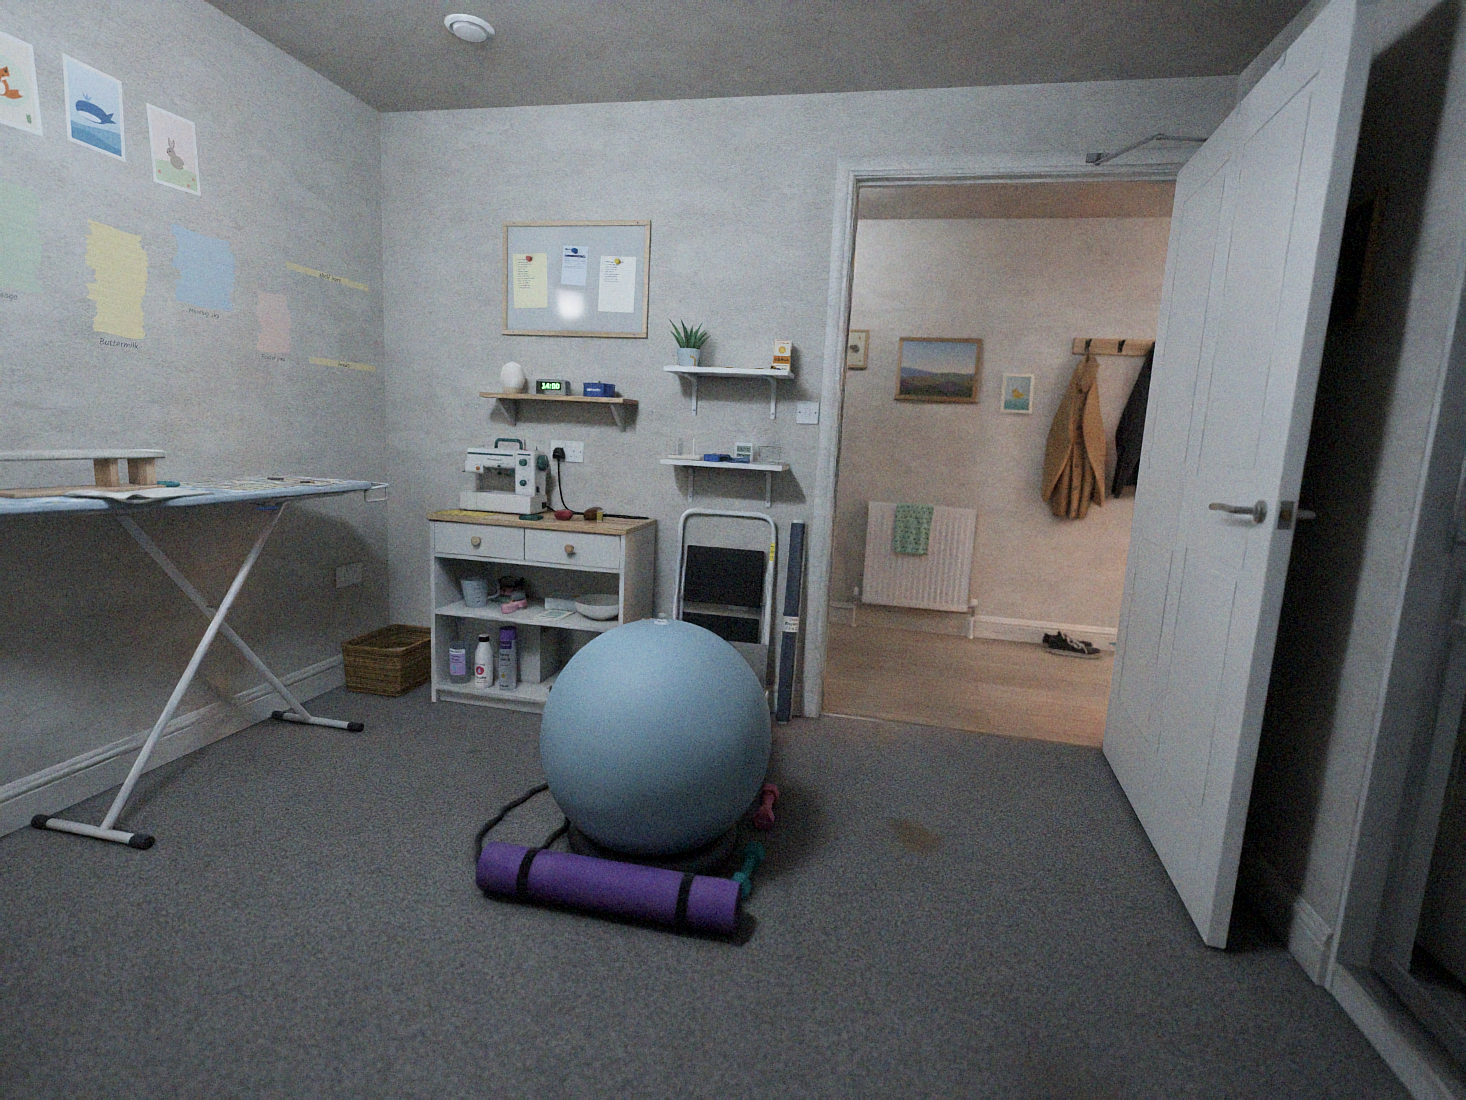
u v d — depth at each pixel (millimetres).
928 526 4168
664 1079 1257
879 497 4276
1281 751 1793
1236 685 1619
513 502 2835
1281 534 1514
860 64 2394
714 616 2891
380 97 2828
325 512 2855
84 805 2013
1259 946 1678
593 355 2917
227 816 1995
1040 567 4139
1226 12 2013
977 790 2365
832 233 2651
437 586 2820
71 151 1897
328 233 2759
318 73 2654
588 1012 1392
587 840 1862
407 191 2992
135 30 2027
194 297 2257
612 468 2963
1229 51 2206
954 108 2525
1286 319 1538
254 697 2578
